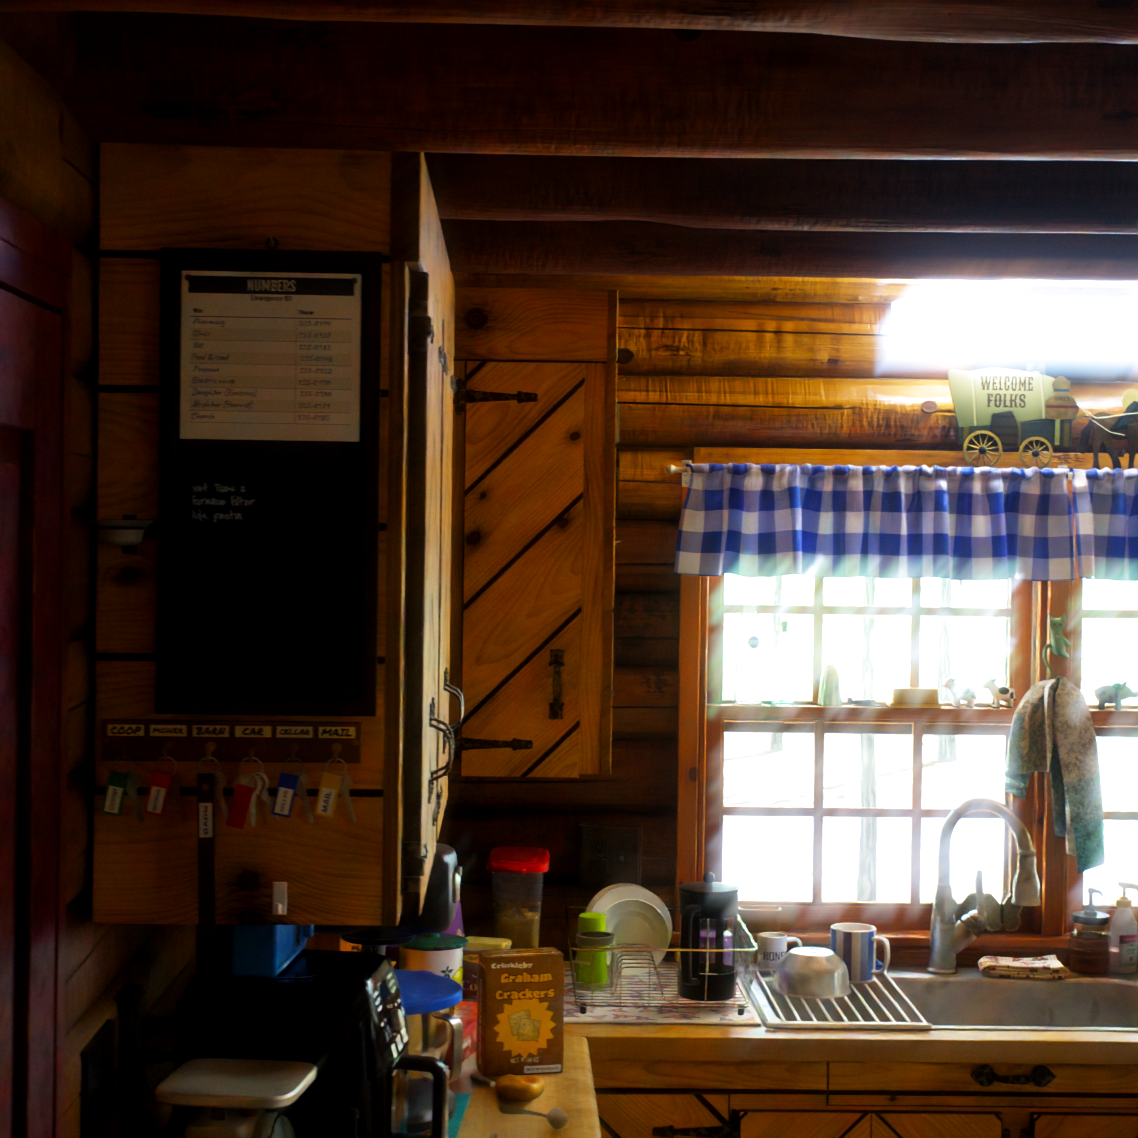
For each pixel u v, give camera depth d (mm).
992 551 4276
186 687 2453
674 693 4359
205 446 2449
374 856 2476
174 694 2452
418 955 3795
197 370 2447
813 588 4454
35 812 2130
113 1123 2682
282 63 2341
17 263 2012
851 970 4122
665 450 4382
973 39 1887
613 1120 3737
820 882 4417
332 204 2458
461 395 3946
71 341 2261
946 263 3614
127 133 2402
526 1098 3298
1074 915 4290
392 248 2461
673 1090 3767
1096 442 4329
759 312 4365
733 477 4300
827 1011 4241
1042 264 3621
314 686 2457
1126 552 4292
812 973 4006
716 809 4401
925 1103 3775
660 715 4359
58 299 2194
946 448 4405
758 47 2357
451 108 2367
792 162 2968
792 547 4252
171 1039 3124
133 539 2382
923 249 3597
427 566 2635
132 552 2458
